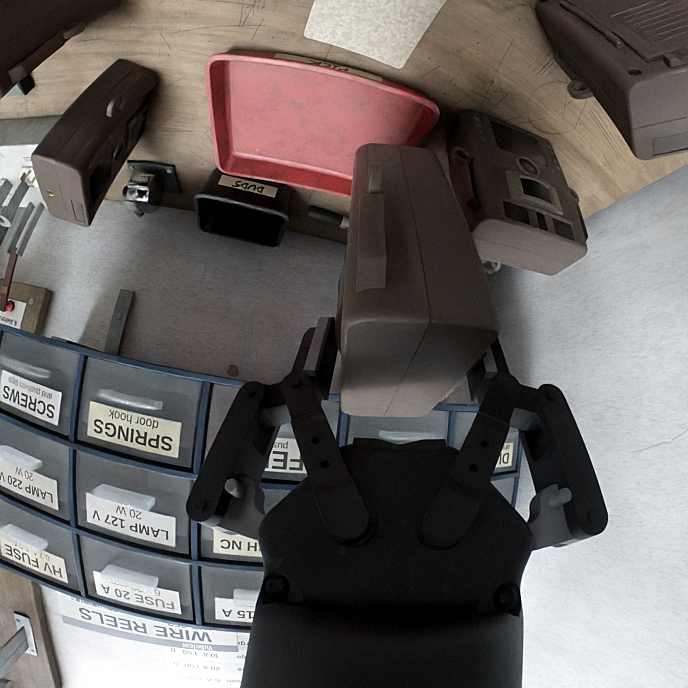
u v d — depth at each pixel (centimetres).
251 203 29.6
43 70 10.0
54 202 15.0
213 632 17.3
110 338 31.0
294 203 36.9
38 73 10.0
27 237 23.1
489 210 16.6
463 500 6.4
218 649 16.6
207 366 36.2
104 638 17.8
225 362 37.2
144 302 34.5
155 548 16.8
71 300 30.1
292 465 22.4
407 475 8.0
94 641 16.7
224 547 18.7
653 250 21.8
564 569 23.1
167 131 23.3
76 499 15.0
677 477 14.8
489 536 6.2
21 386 14.5
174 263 37.1
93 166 14.2
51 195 14.1
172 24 11.4
